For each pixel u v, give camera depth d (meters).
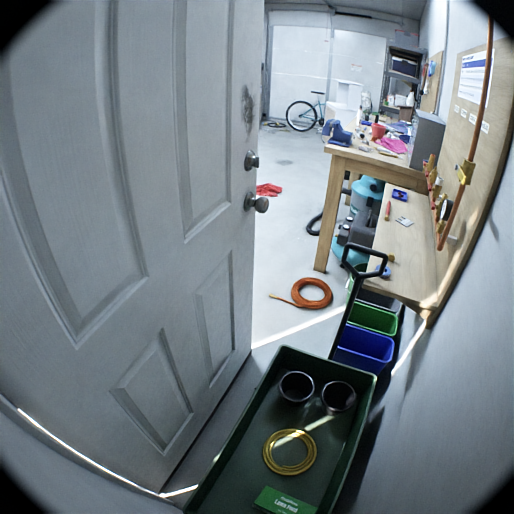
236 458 0.923
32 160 0.282
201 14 0.442
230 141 0.743
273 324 1.760
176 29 0.416
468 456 0.311
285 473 0.867
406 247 1.035
